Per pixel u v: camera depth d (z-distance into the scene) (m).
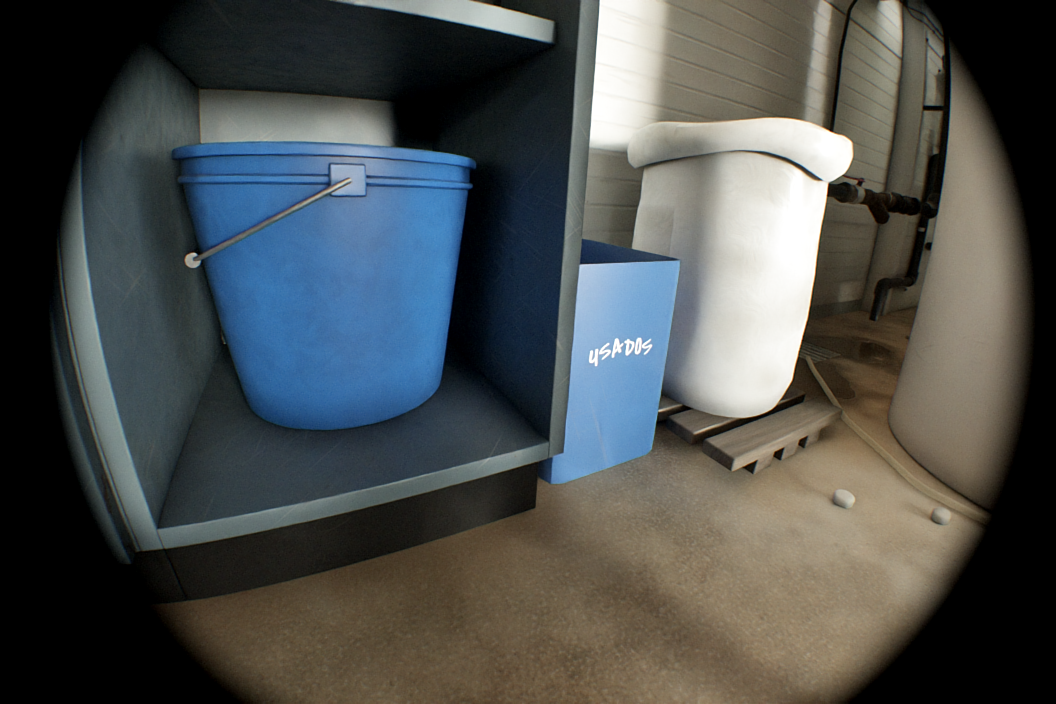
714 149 0.528
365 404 0.389
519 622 0.337
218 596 0.321
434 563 0.390
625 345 0.506
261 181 0.287
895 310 1.549
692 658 0.309
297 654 0.287
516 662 0.303
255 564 0.331
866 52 1.156
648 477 0.538
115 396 0.220
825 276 1.336
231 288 0.331
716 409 0.606
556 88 0.332
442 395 0.470
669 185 0.610
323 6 0.252
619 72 0.767
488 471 0.369
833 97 1.118
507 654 0.309
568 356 0.378
